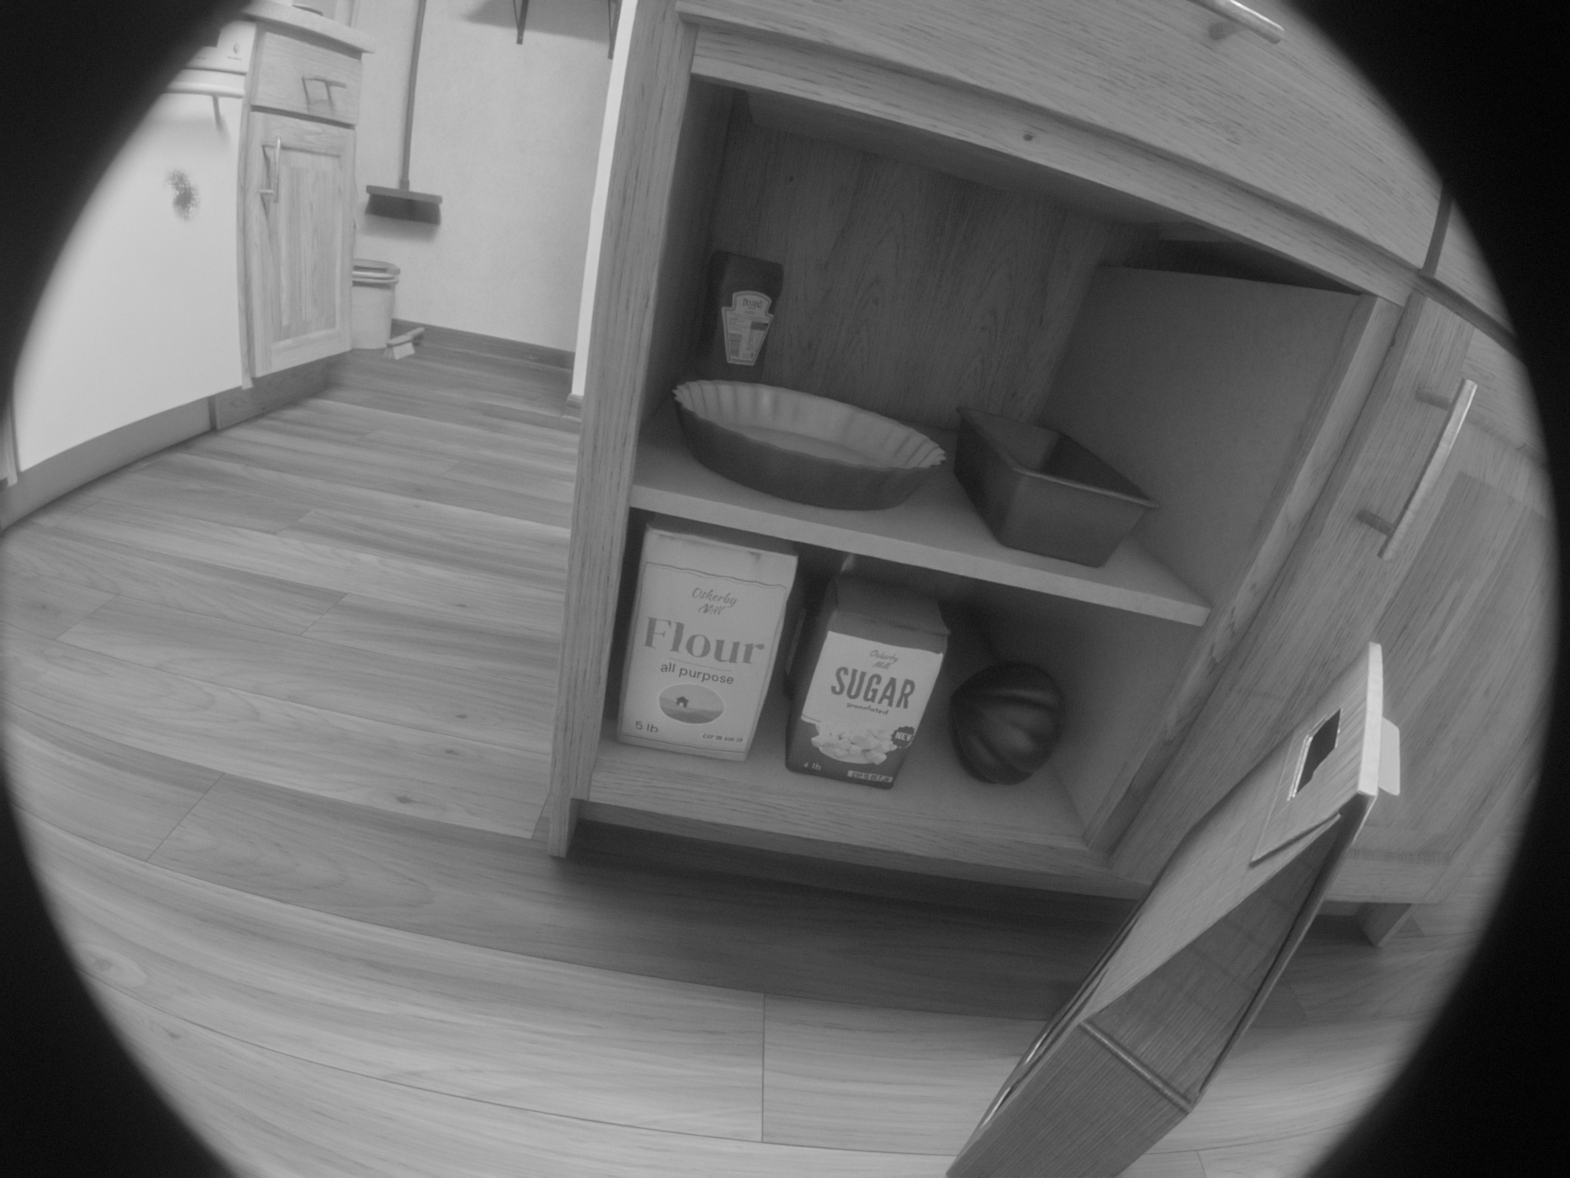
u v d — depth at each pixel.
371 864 0.621
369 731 0.771
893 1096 0.539
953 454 0.846
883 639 0.592
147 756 0.649
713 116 0.656
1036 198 0.778
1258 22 0.294
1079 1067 0.390
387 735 0.773
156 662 0.771
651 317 0.435
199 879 0.553
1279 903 0.318
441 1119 0.448
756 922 0.668
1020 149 0.385
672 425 0.677
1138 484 0.704
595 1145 0.460
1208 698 0.567
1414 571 0.489
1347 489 0.458
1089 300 0.880
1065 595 0.546
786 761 0.664
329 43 1.321
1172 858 0.547
